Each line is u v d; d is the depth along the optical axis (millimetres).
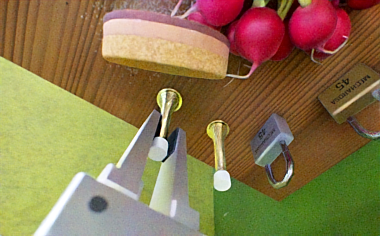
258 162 224
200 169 548
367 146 261
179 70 138
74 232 60
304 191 309
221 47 125
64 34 172
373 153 252
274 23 127
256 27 125
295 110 224
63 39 174
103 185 76
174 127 235
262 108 222
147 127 142
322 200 280
